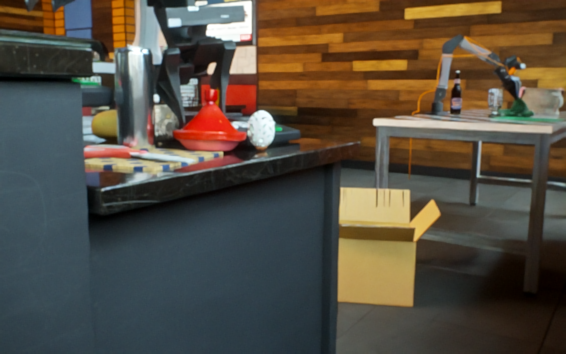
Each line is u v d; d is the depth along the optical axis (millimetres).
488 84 5001
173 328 731
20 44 460
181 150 845
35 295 512
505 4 4833
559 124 2274
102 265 621
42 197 508
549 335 1904
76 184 538
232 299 838
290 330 997
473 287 2360
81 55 510
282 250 948
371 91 5658
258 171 770
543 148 2151
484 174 5112
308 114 6122
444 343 1837
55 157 516
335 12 5768
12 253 488
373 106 5667
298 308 1015
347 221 2441
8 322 491
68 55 499
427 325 1977
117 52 797
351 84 5777
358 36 5661
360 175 5430
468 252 2871
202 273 772
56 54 488
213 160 758
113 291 639
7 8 10776
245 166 743
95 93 799
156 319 703
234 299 842
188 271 746
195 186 661
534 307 2146
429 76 5300
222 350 828
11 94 474
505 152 4994
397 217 2405
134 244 659
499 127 2226
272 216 911
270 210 904
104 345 635
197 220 752
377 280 2144
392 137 5594
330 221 1059
